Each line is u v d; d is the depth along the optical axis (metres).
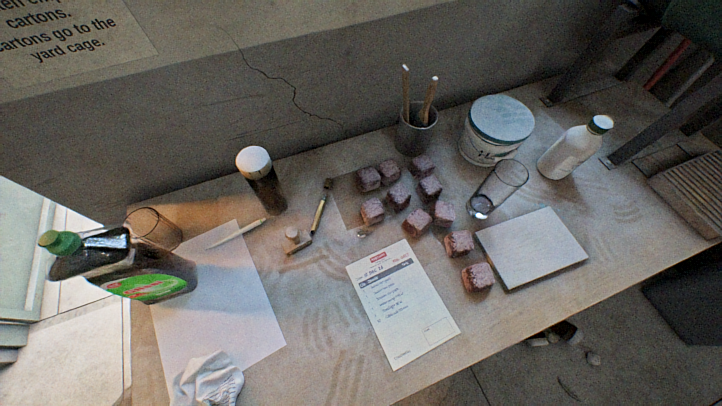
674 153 0.734
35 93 0.418
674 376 1.236
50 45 0.377
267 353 0.515
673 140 0.750
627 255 0.605
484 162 0.695
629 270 0.590
